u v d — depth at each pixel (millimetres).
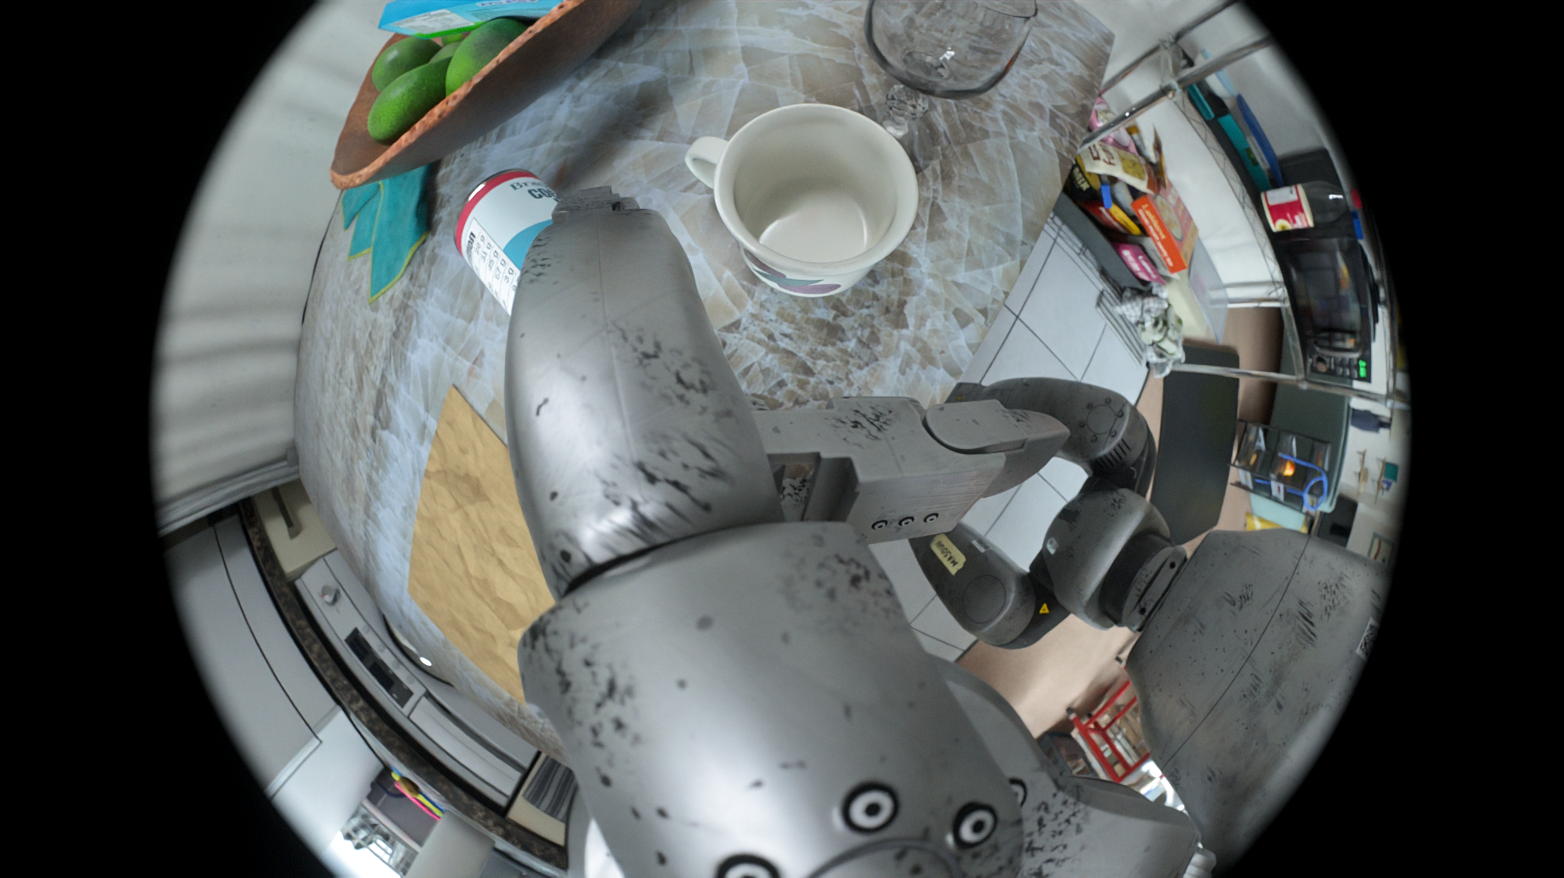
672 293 52
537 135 192
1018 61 167
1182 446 936
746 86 188
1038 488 999
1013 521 1020
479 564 259
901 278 212
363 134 94
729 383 52
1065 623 1104
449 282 214
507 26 81
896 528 77
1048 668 1153
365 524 266
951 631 1098
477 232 140
